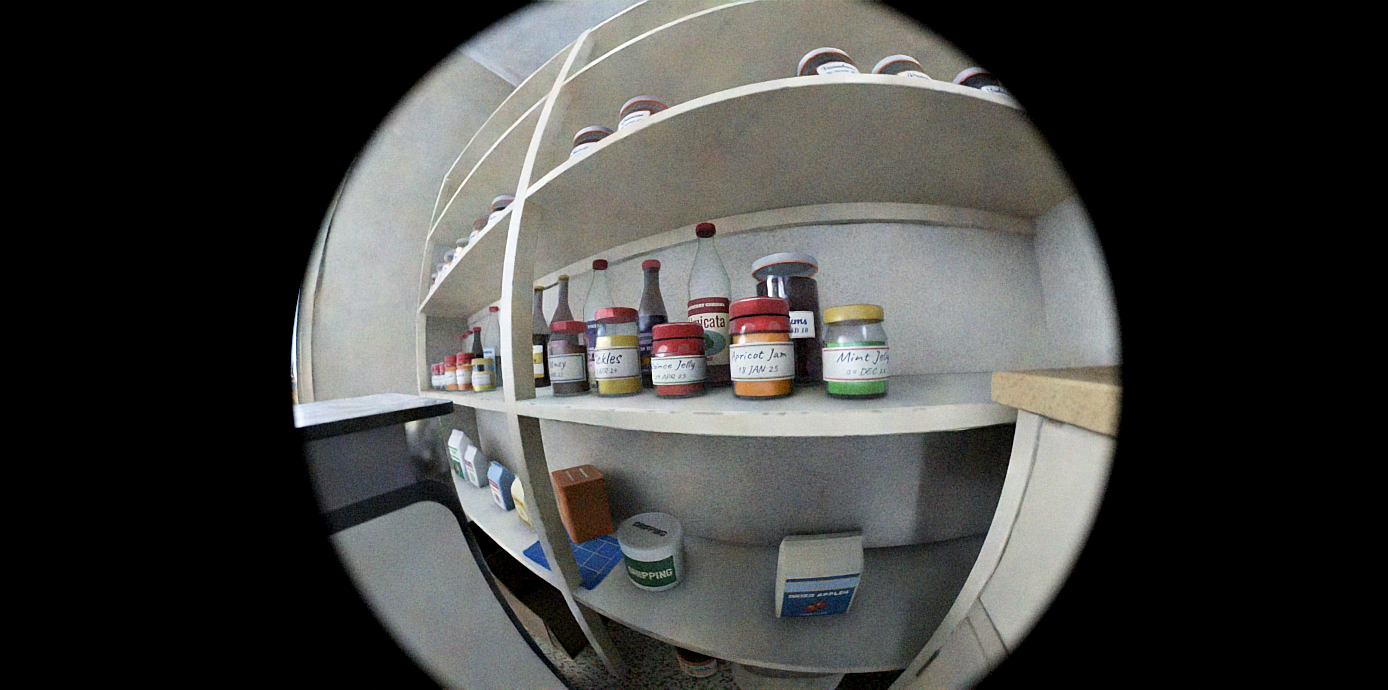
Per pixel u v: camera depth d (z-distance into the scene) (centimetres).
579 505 51.5
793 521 49.0
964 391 18.6
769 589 37.1
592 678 35.4
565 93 30.1
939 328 36.5
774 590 36.7
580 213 39.4
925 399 17.9
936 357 37.2
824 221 41.0
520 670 6.3
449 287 54.1
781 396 27.1
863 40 17.0
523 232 31.6
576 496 51.3
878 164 26.1
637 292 57.8
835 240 42.3
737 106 19.4
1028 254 25.0
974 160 17.1
